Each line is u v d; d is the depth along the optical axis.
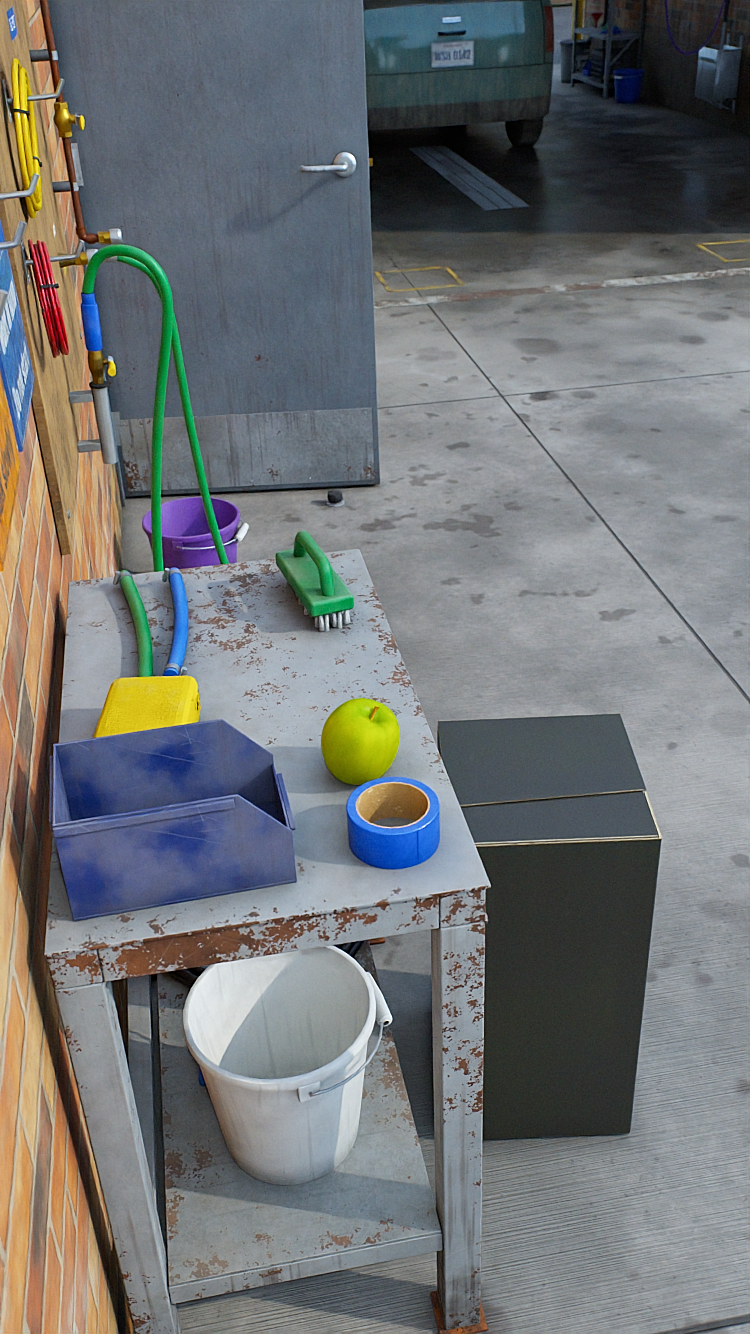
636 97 11.366
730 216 7.342
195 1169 1.666
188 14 3.386
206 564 3.351
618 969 1.751
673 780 2.715
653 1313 1.704
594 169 8.749
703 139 9.599
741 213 7.397
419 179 8.682
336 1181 1.643
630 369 5.072
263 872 1.270
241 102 3.505
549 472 4.196
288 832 1.250
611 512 3.906
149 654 1.656
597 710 2.958
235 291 3.779
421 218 7.622
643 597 3.426
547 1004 1.784
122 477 4.082
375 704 1.407
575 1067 1.856
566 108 11.254
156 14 3.383
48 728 1.600
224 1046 1.703
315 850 1.329
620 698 2.999
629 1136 1.943
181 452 4.043
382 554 3.711
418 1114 1.991
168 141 3.550
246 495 4.122
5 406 1.255
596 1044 1.831
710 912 2.361
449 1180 1.519
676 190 8.035
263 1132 1.564
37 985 1.273
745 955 2.263
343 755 1.377
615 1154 1.917
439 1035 1.395
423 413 4.725
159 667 1.664
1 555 1.094
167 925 1.239
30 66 2.487
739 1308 1.707
